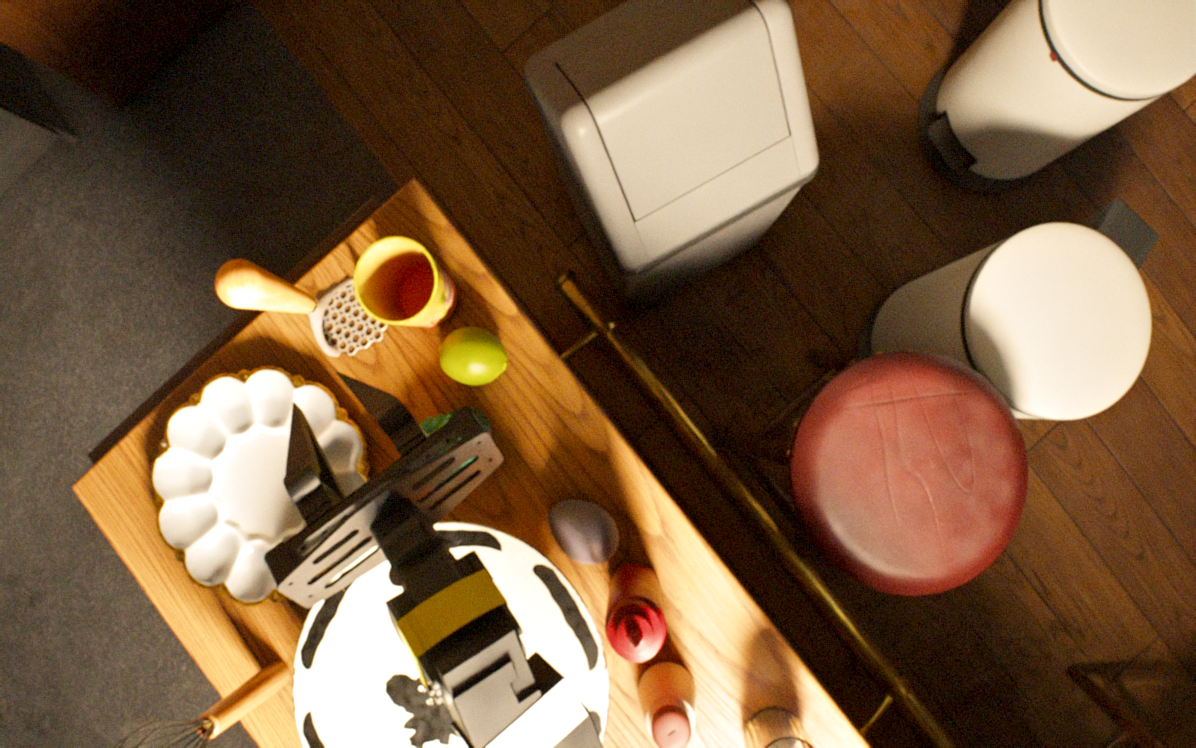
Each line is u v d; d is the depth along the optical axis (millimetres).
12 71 1993
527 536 915
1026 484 1199
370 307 823
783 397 1954
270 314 945
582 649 792
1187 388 1886
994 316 1343
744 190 1304
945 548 1182
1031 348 1334
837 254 1957
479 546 803
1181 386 1887
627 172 1219
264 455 932
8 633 2072
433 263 805
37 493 2079
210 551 928
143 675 2041
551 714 468
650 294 1788
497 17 2037
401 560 489
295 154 2061
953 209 1941
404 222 938
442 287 836
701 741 894
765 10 1139
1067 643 1885
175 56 2086
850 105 1967
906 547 1185
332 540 498
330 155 2054
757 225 1615
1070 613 1888
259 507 930
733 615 896
